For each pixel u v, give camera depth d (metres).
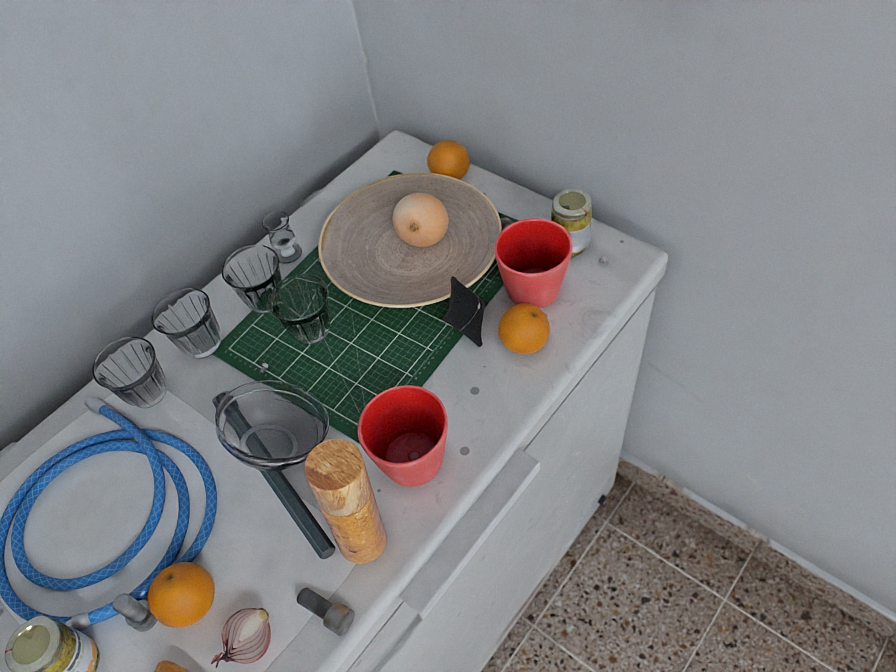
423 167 1.272
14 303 1.028
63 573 0.890
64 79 0.935
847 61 0.799
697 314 1.242
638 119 1.037
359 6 1.254
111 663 0.822
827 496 1.360
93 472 0.970
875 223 0.912
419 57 1.245
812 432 1.262
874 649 1.533
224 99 1.146
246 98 1.179
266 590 0.855
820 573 1.543
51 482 0.966
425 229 1.087
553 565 1.621
